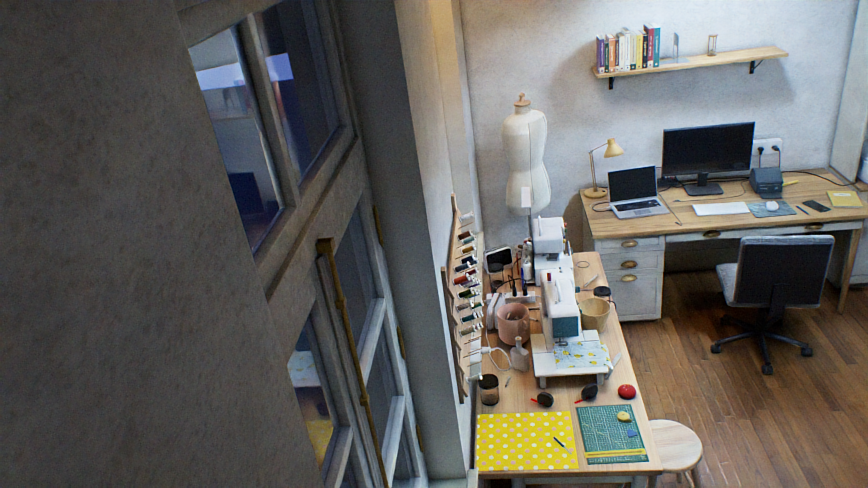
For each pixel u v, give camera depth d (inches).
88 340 14.23
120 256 15.60
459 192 149.49
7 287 12.10
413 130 65.13
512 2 153.30
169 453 17.06
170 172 18.18
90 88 14.96
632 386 101.66
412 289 74.92
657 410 138.34
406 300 75.79
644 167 160.51
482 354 116.39
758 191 156.79
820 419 129.85
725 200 156.91
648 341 159.00
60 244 13.59
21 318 12.38
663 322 164.79
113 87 15.84
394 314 75.57
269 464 23.44
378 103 64.06
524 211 159.05
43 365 12.85
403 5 64.56
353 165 60.78
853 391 135.15
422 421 85.40
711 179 168.32
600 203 164.97
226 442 20.28
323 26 57.39
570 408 101.28
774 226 147.30
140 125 16.87
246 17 39.47
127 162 16.18
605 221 156.21
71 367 13.64
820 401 134.03
